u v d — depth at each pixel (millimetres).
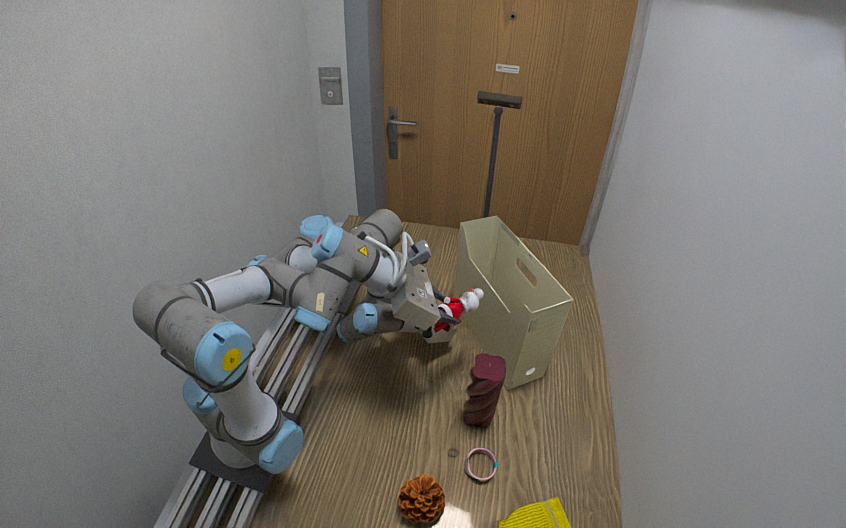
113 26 576
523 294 922
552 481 704
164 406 911
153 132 763
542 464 734
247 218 1207
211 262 1061
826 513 213
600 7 1161
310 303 579
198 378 403
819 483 235
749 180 435
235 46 962
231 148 1059
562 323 782
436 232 1362
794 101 336
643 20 827
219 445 639
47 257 550
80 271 630
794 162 342
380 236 772
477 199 1775
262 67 1110
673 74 690
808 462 257
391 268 647
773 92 376
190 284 485
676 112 678
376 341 985
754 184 423
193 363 383
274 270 615
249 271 590
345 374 903
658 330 676
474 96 1484
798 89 327
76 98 547
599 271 1127
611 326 948
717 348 471
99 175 643
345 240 603
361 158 1597
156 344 872
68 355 611
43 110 486
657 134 774
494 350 905
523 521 625
